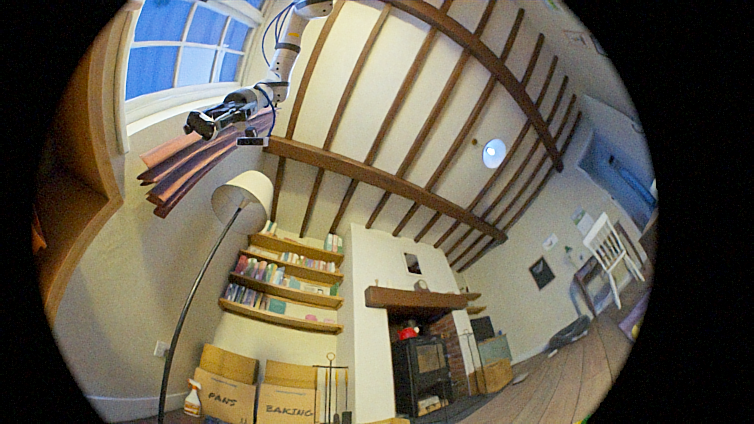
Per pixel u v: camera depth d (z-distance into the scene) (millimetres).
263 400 710
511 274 2157
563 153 1195
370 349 1212
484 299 2546
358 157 1743
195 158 513
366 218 2302
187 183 458
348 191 1951
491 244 2628
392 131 1542
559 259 1302
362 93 1300
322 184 1962
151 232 412
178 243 619
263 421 580
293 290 1617
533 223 1923
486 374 936
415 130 1517
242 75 825
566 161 1222
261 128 955
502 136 1397
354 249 1997
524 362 1091
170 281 562
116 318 178
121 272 246
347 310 1586
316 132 1559
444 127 1459
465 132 1402
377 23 779
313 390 887
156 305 434
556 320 1017
